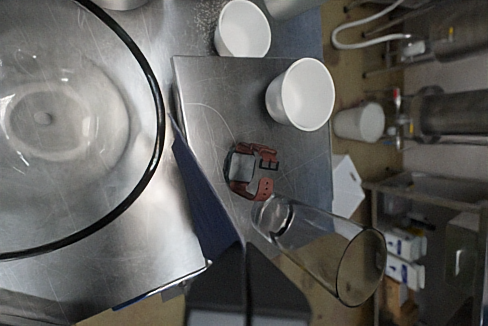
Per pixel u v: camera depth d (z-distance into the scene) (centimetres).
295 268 172.0
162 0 30.9
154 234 33.4
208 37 34.5
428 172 190.0
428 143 164.5
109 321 111.9
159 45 31.2
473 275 129.5
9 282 26.0
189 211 35.7
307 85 29.3
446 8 130.1
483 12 115.9
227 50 30.2
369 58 190.3
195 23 33.3
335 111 176.4
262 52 33.0
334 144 179.6
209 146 26.4
